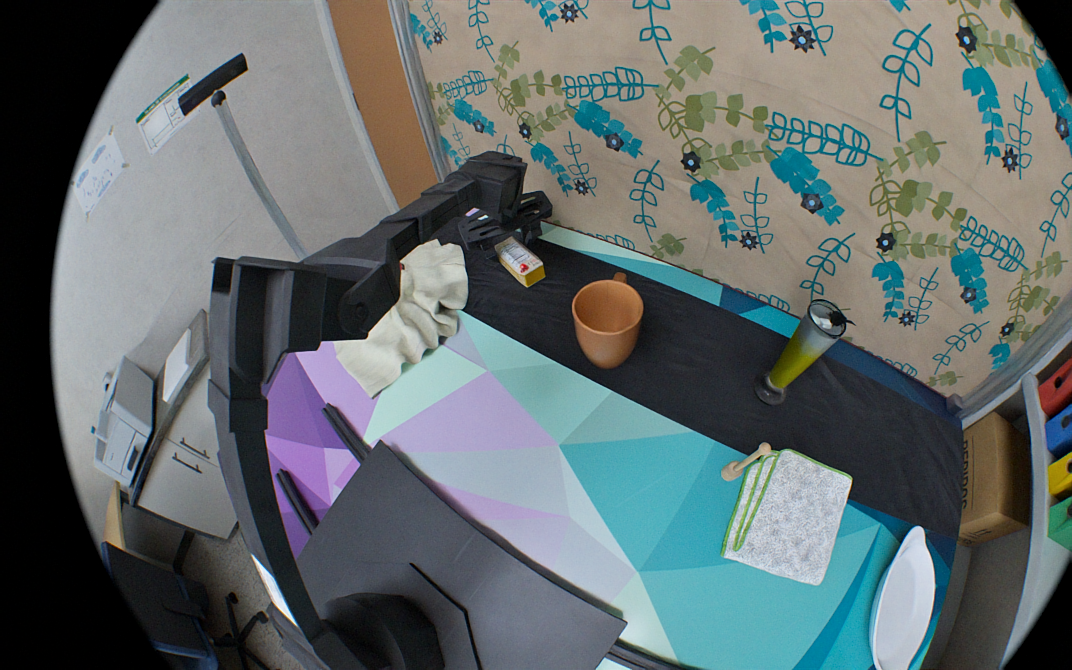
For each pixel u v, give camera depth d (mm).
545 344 479
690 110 346
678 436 386
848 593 225
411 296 540
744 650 215
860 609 205
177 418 506
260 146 795
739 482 343
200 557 592
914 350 358
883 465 316
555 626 239
